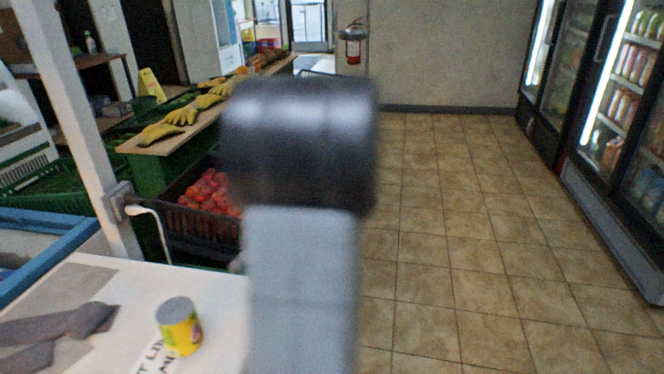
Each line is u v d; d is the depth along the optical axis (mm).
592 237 2334
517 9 3771
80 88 976
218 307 871
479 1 3814
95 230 1254
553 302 1902
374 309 1914
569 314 1833
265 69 2565
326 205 223
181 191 1462
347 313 234
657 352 1635
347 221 223
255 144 212
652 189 1994
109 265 1019
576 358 1628
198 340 771
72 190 1592
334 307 232
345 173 205
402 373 1603
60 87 929
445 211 2656
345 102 209
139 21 5802
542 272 2090
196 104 1912
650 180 2048
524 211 2612
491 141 3678
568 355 1642
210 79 3214
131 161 1462
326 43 8191
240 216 1361
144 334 814
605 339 1703
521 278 2057
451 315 1859
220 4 5826
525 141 3642
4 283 1003
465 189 2906
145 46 5986
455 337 1747
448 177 3085
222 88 2016
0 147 2914
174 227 1350
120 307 885
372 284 2067
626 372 1563
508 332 1758
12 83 3075
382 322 1841
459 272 2119
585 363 1606
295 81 228
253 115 214
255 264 237
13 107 3201
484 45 3998
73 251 1179
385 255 2273
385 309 1911
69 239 1165
